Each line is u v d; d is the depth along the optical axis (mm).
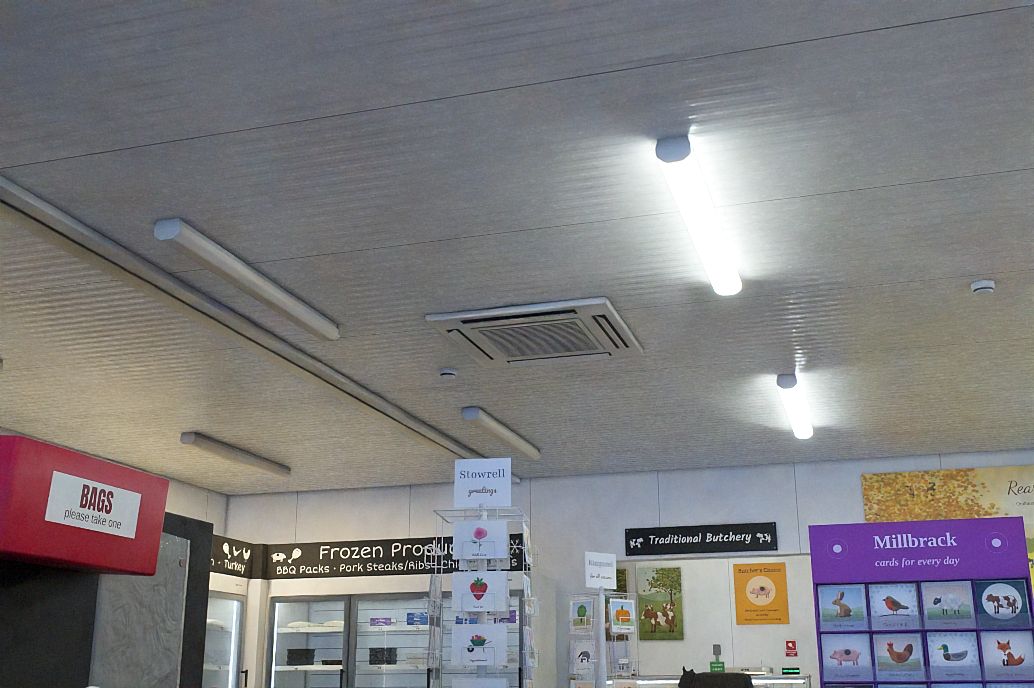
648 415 8061
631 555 9879
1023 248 5063
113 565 1013
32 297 5660
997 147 4130
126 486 1032
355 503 10800
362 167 4276
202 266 5256
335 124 3955
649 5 3277
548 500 10250
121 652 1126
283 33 3412
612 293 5619
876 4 3274
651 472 10043
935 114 3894
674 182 4207
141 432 8550
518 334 6106
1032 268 5300
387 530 10629
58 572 1050
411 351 6557
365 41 3454
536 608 9315
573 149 4139
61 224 4684
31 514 917
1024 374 7050
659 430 8517
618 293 5619
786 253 5115
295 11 3302
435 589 3928
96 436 8678
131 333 6223
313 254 5116
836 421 8248
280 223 4781
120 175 4338
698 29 3395
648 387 7330
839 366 6871
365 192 4488
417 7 3284
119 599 1130
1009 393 7492
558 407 7833
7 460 903
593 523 10071
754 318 5995
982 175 4352
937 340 6372
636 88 3724
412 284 5491
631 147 4125
